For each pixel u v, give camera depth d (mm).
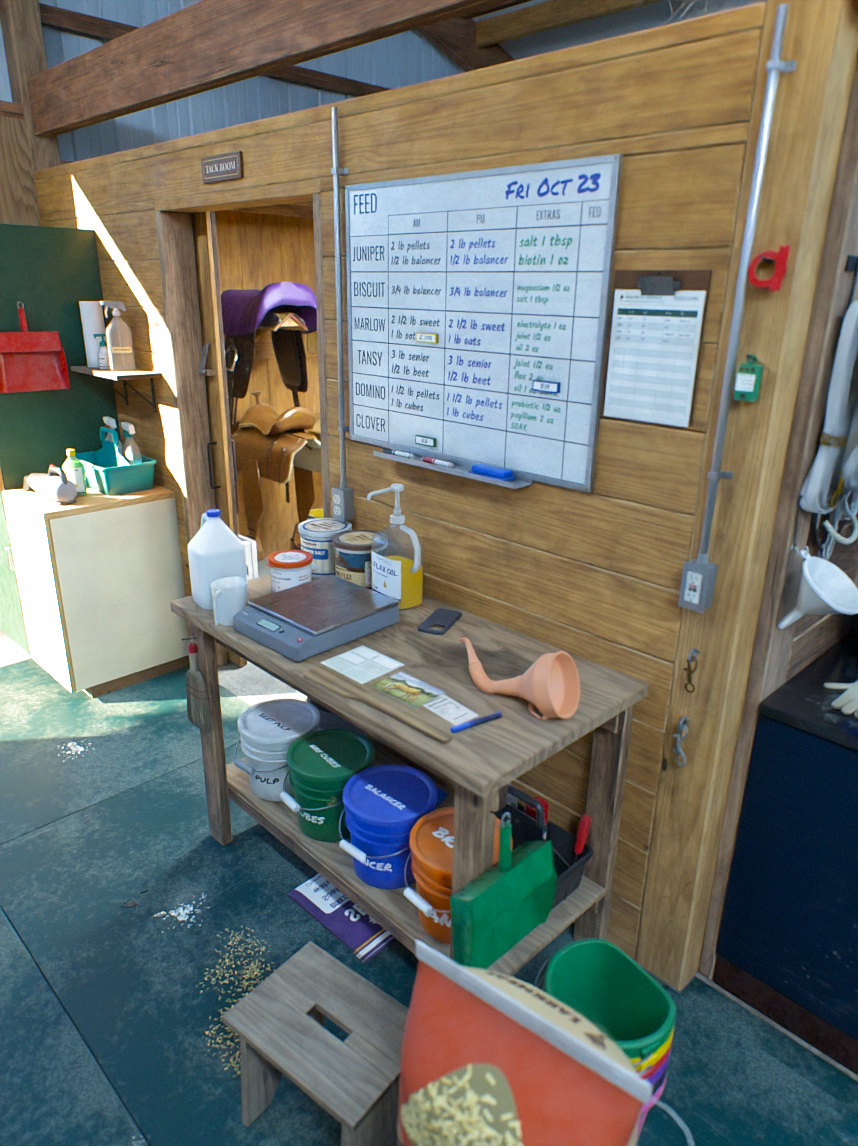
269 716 2502
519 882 1634
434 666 1996
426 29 5259
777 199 1483
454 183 2003
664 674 1908
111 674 3566
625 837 2115
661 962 2126
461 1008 1260
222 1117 1774
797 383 1620
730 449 1659
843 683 1912
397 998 2074
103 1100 1807
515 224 1899
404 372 2292
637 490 1843
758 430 1608
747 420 1619
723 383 1611
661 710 1938
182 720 3369
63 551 3271
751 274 1518
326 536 2522
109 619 3491
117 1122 1760
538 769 2293
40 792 2882
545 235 1847
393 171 2158
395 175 2156
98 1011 2024
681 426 1727
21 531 3319
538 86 1785
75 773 2996
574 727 1729
